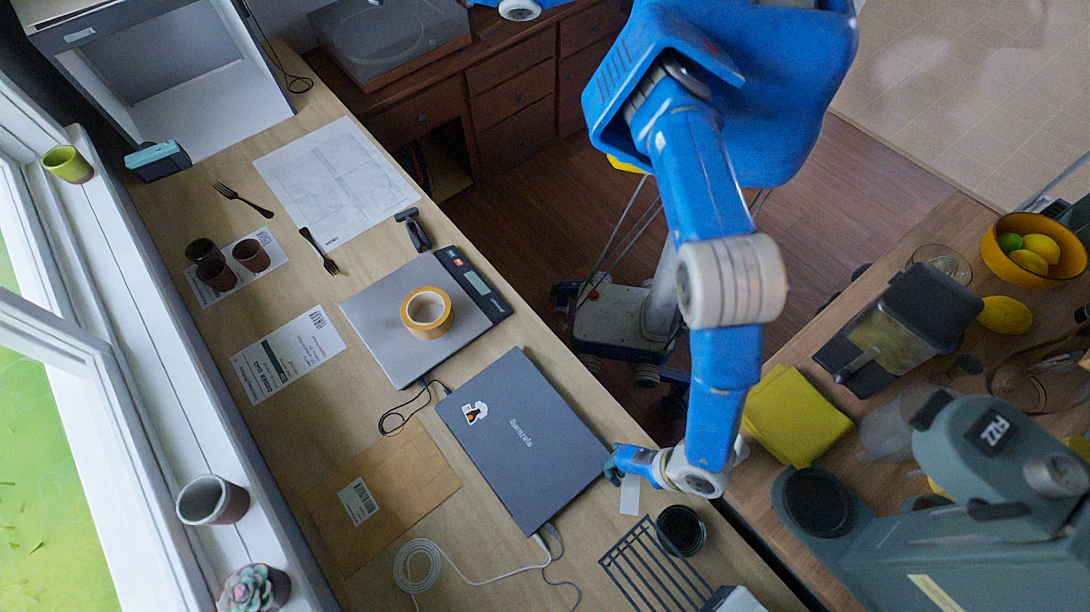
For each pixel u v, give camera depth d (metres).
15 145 1.028
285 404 1.022
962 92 2.741
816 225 2.311
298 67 1.573
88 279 0.905
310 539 0.895
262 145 1.402
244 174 1.347
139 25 1.379
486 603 0.840
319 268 1.189
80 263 0.918
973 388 0.985
